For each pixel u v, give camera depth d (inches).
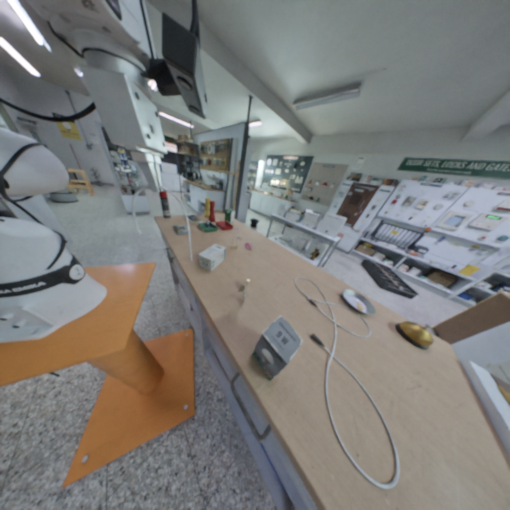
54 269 9.72
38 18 41.75
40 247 8.82
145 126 5.88
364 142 115.99
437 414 10.07
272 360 8.92
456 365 14.07
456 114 72.42
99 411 24.54
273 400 9.19
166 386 29.41
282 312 16.13
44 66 69.36
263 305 16.53
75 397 25.61
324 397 9.83
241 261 24.32
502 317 41.71
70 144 155.65
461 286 85.36
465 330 48.75
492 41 41.35
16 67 75.70
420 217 99.43
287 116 110.51
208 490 20.40
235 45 62.90
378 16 42.29
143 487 19.59
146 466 21.09
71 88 90.87
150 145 6.26
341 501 6.36
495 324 42.14
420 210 98.58
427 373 12.76
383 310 19.91
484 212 79.24
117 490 19.00
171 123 207.05
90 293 12.39
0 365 8.25
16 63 71.36
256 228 145.78
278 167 186.67
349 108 89.18
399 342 15.37
